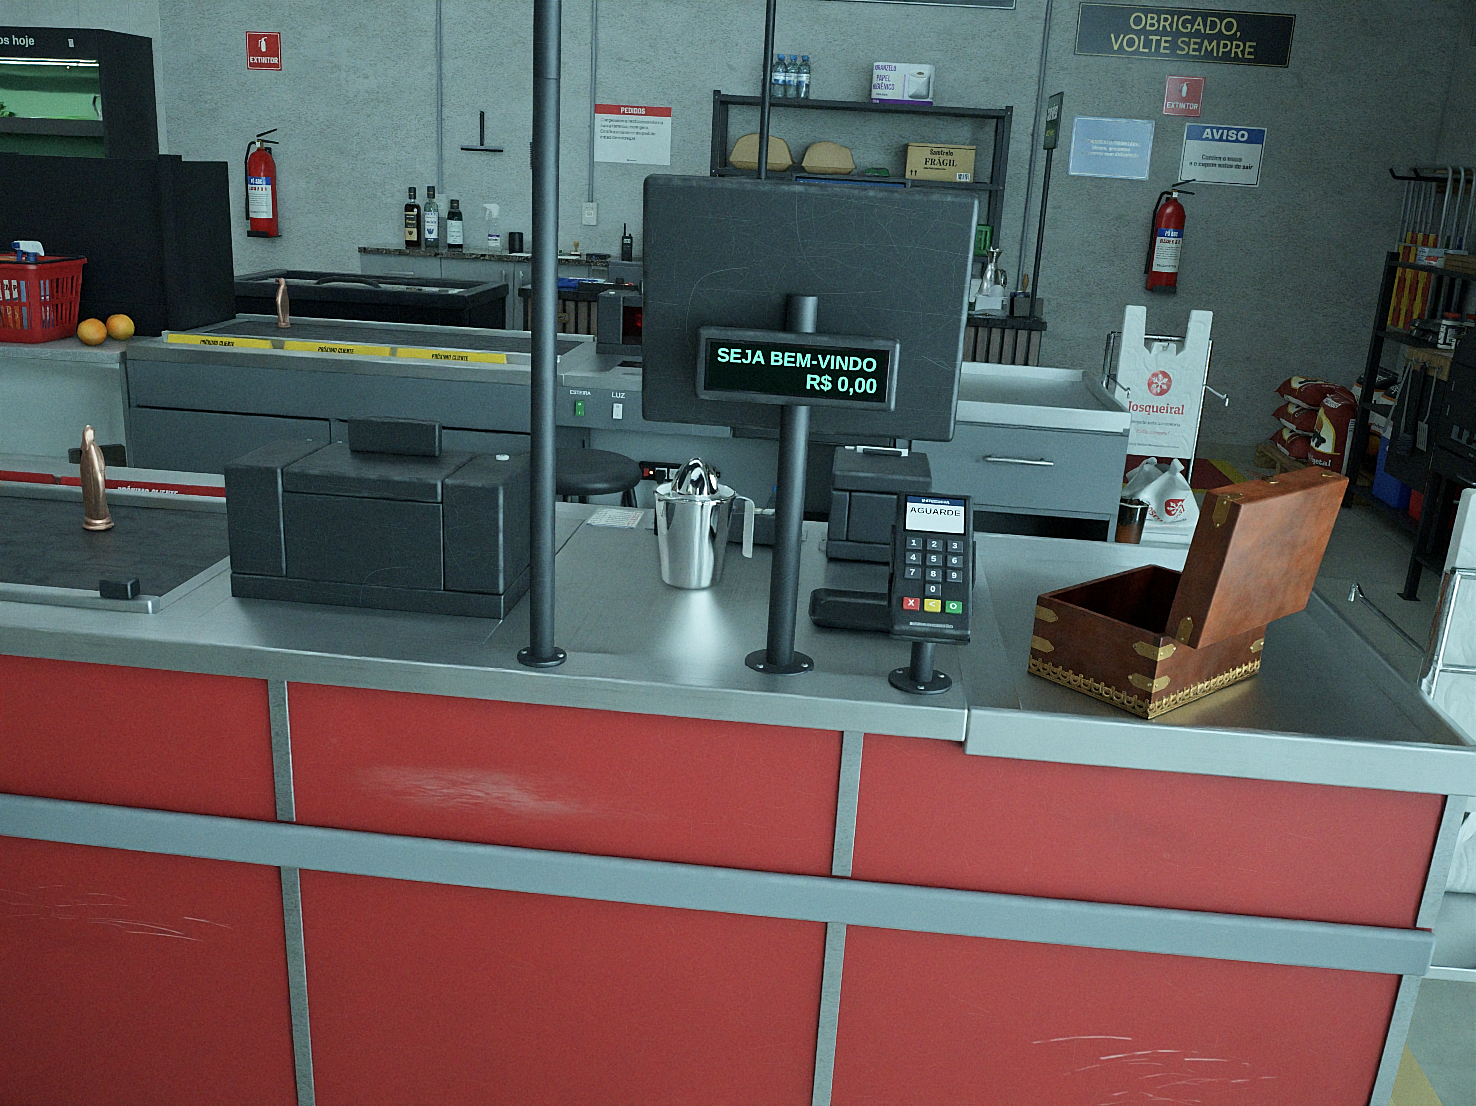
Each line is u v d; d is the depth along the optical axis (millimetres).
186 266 3726
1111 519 3300
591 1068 1581
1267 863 1415
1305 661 1664
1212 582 1365
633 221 7049
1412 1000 1445
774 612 1441
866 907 1458
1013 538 2044
